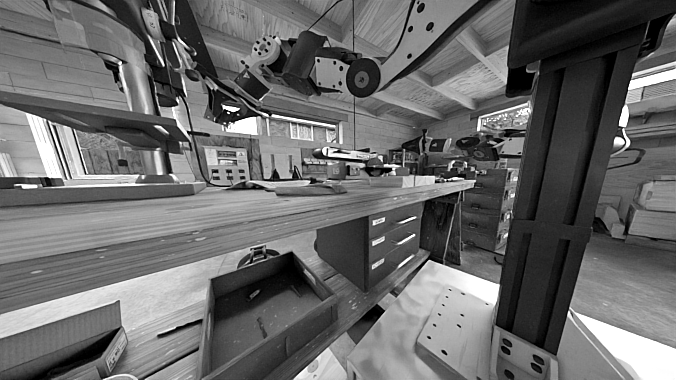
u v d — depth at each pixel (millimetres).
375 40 1604
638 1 123
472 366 238
